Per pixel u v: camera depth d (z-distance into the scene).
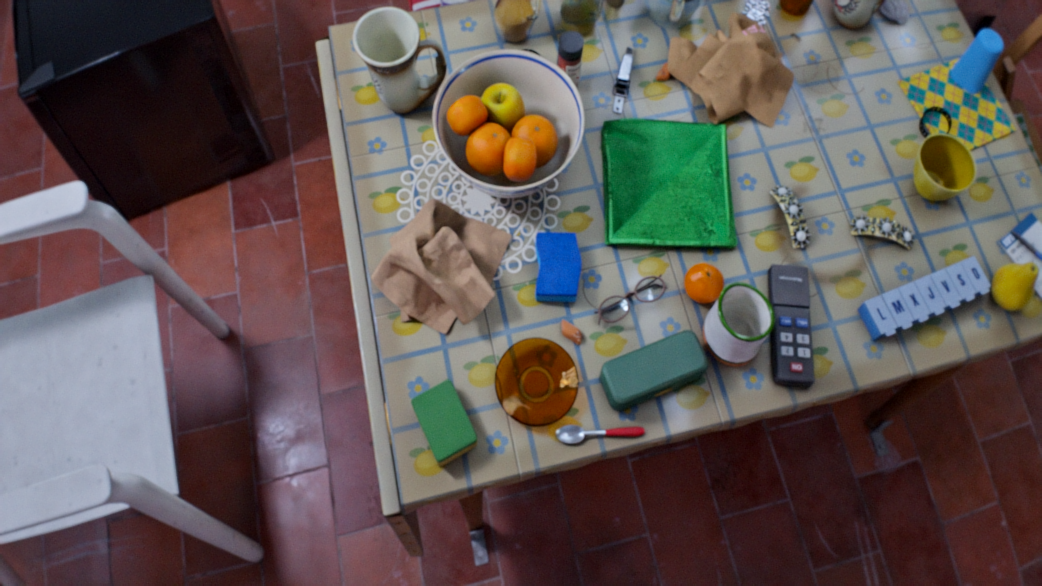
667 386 1.173
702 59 1.409
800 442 1.950
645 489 1.898
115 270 2.089
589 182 1.346
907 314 1.235
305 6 2.440
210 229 2.140
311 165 2.224
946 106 1.420
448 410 1.158
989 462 1.937
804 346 1.214
